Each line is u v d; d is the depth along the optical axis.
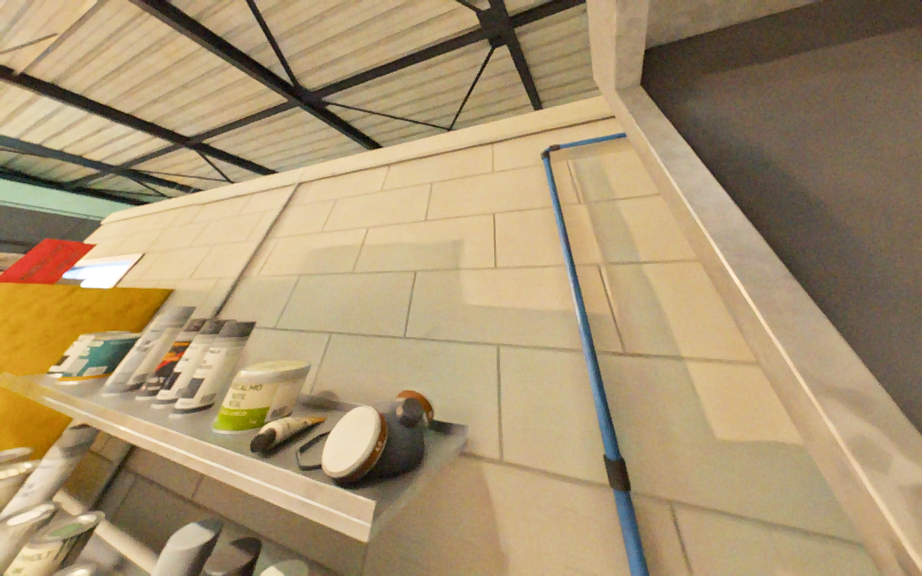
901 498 0.137
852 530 0.300
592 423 0.429
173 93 3.701
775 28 0.403
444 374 0.553
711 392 0.404
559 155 0.831
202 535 0.396
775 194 0.260
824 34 0.362
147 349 0.687
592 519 0.369
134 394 0.633
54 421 0.838
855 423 0.155
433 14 2.610
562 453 0.420
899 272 0.197
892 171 0.238
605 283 0.554
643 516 0.356
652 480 0.372
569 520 0.376
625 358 0.465
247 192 1.490
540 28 2.748
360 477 0.336
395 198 0.995
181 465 0.635
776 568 0.302
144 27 2.767
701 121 0.345
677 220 0.313
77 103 3.688
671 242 0.556
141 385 0.663
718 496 0.345
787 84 0.333
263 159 5.357
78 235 5.621
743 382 0.398
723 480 0.351
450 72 3.270
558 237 0.656
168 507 0.584
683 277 0.510
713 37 0.441
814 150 0.273
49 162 5.573
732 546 0.319
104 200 7.212
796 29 0.386
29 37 2.888
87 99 3.770
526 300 0.588
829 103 0.298
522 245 0.678
